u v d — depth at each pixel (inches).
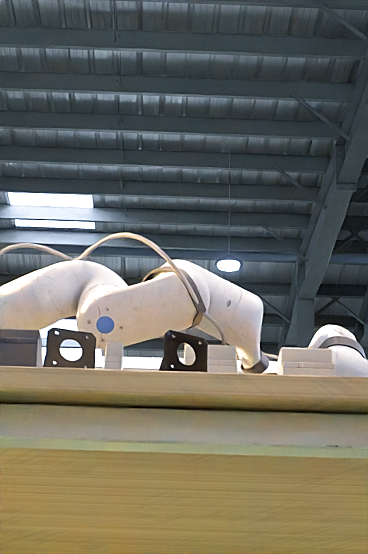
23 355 54.12
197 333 863.57
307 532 69.21
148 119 601.75
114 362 54.00
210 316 76.99
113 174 671.68
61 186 675.88
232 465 57.83
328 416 50.40
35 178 676.74
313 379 49.81
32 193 677.19
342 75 559.86
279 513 65.57
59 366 51.05
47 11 513.76
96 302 76.32
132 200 705.77
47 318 79.02
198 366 51.75
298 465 57.62
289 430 50.14
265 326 854.79
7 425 49.86
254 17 514.43
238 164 639.44
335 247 710.91
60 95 585.24
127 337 76.70
